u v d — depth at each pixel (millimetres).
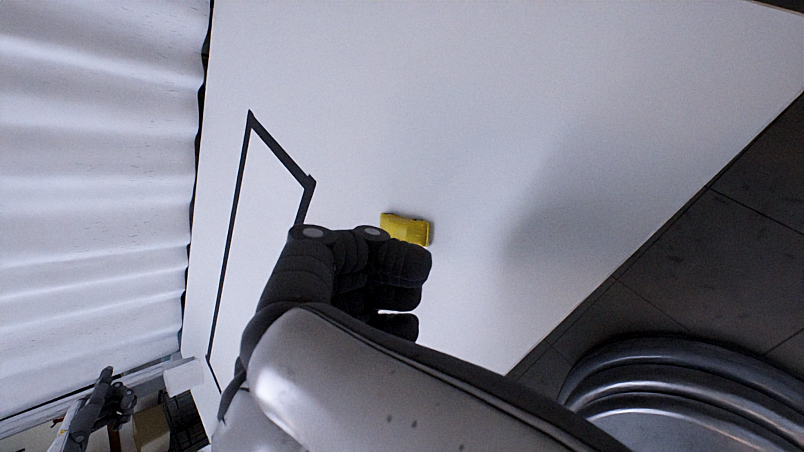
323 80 372
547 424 57
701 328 785
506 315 254
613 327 912
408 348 72
